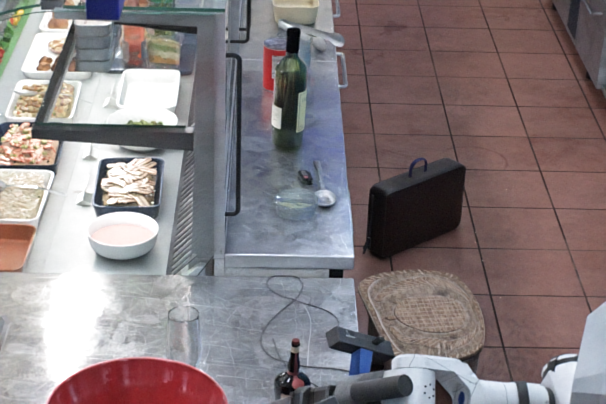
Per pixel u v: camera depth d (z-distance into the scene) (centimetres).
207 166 273.7
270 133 335.2
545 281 455.0
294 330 267.7
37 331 264.9
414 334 387.1
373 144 542.3
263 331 266.7
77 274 283.6
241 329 267.5
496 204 501.3
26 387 249.0
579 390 175.4
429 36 646.1
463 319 393.9
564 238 480.7
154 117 348.3
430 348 381.0
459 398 212.9
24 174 327.6
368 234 464.4
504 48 635.5
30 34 417.5
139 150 337.5
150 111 348.0
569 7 615.8
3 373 252.5
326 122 341.7
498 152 539.2
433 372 209.6
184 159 336.3
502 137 551.3
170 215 312.7
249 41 387.5
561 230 485.6
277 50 351.1
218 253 283.8
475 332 388.3
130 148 336.8
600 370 173.9
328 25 400.2
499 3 688.5
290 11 396.9
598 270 462.2
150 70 375.1
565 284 453.6
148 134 270.0
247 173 316.1
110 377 232.4
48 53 403.5
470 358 378.9
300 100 322.0
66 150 348.9
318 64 374.2
